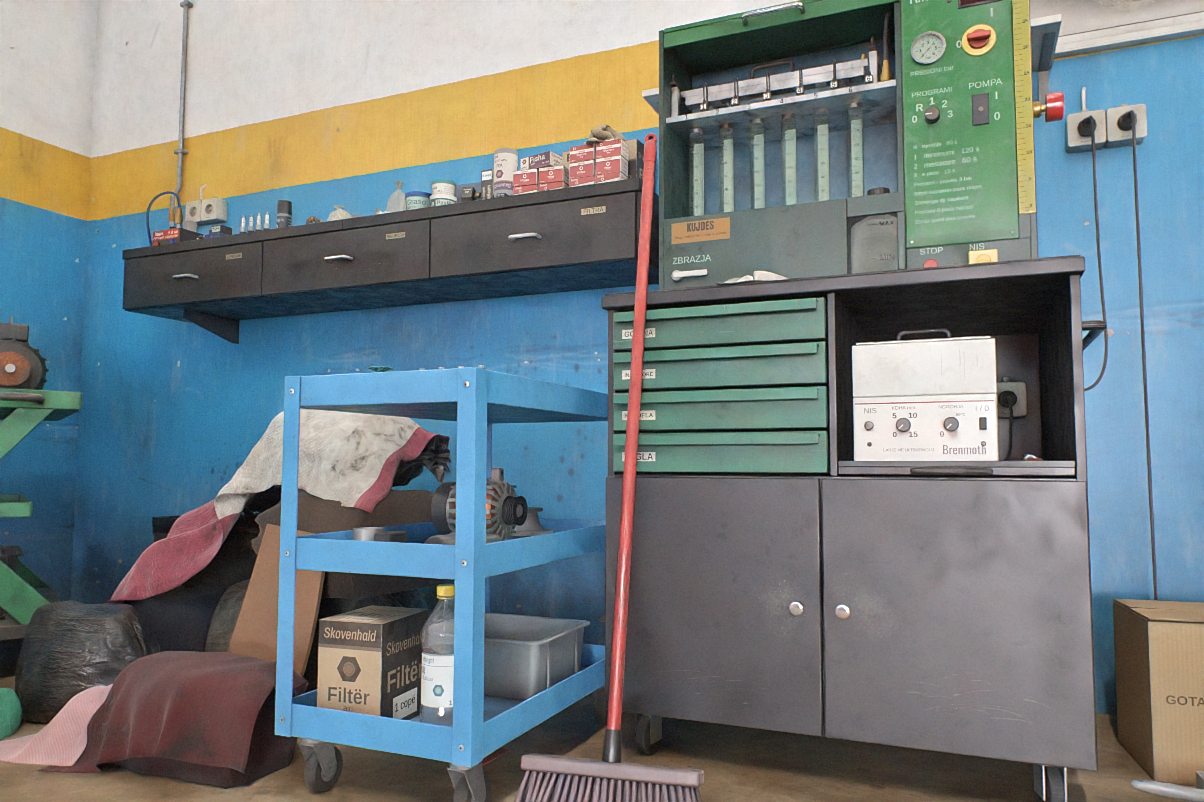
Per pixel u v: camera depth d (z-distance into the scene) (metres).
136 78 3.469
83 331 3.497
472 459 1.343
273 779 1.562
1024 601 1.378
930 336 2.069
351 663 1.472
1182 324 1.978
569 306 2.616
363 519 1.986
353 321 2.945
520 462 2.648
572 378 2.596
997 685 1.386
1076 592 1.350
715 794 1.496
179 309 2.938
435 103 2.867
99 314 3.465
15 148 3.269
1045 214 2.108
